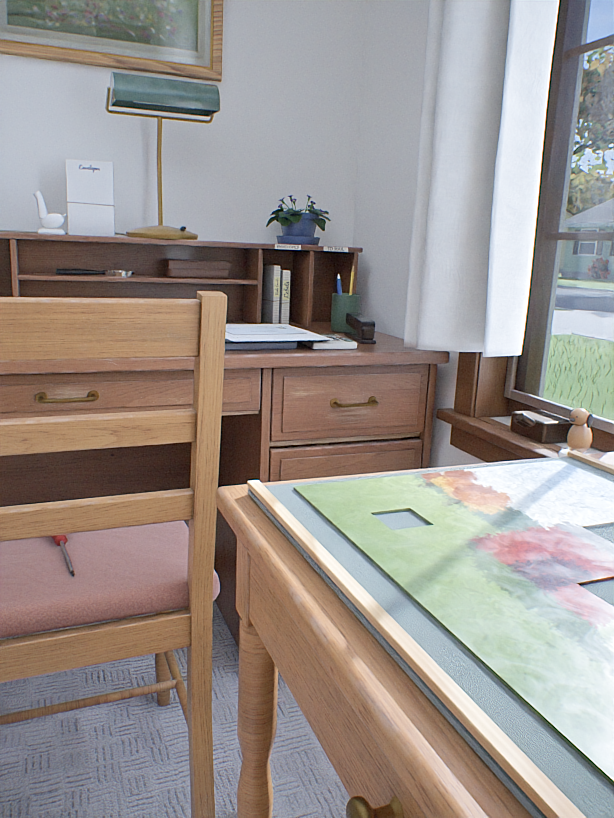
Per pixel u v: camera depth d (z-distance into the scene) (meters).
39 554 1.075
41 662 0.952
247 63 1.771
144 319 0.851
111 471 1.844
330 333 1.720
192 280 1.695
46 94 1.623
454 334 1.302
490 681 0.387
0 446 0.837
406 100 1.671
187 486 1.932
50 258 1.682
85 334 0.830
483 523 0.607
